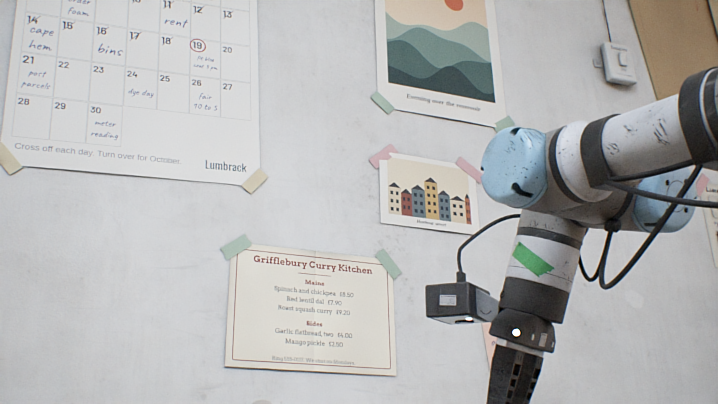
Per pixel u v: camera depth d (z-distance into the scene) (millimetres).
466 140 1099
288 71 1029
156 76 951
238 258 904
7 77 881
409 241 1001
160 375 823
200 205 911
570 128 571
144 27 970
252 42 1021
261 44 1028
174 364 832
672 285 1144
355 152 1020
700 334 1129
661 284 1136
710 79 470
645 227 636
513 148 584
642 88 1281
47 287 813
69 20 935
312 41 1062
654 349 1086
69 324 807
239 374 854
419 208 1024
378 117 1056
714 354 1125
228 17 1023
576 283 1078
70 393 783
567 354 1028
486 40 1185
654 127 502
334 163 1002
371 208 997
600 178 541
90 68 922
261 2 1054
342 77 1058
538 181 574
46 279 815
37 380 776
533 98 1179
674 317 1122
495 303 732
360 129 1037
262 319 887
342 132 1024
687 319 1130
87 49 930
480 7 1207
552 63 1223
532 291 700
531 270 704
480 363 974
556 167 566
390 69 1093
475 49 1170
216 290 880
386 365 922
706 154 468
